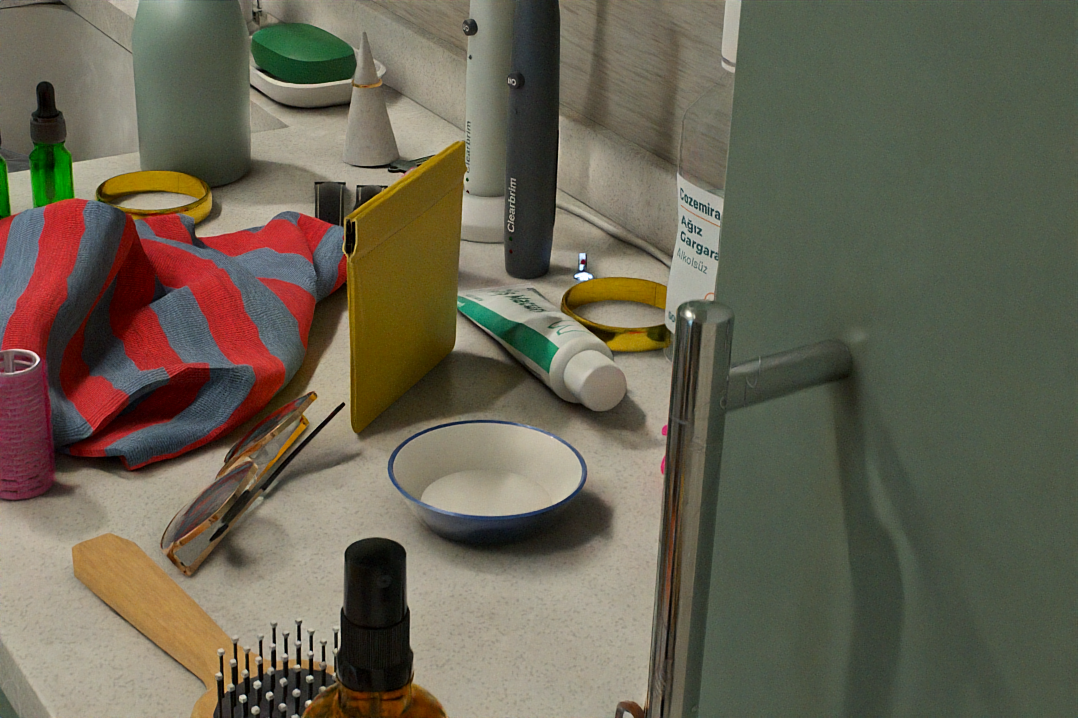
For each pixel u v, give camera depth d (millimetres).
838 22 400
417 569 838
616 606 819
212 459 916
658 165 1150
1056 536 377
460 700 756
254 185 1231
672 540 413
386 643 570
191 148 1206
